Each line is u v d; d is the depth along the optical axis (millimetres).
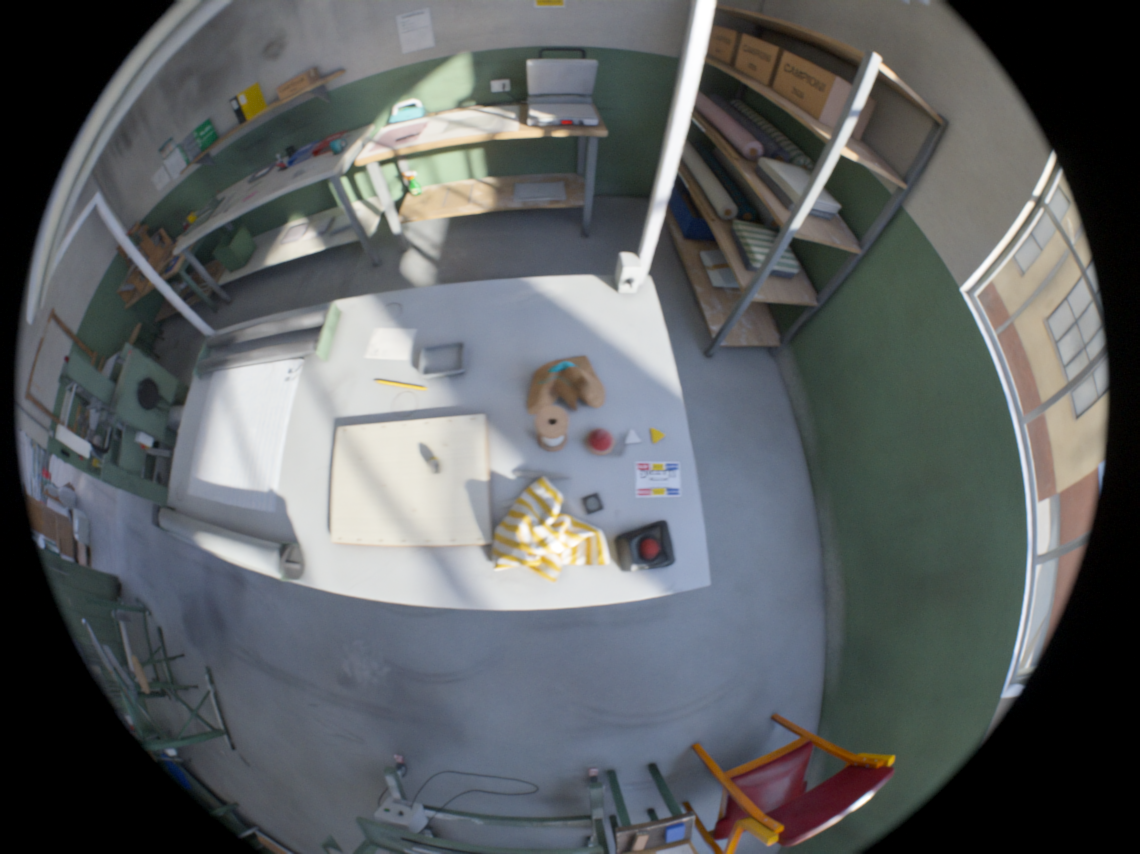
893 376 984
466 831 639
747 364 1891
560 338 911
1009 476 336
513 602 634
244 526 644
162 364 1859
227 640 995
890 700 514
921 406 824
